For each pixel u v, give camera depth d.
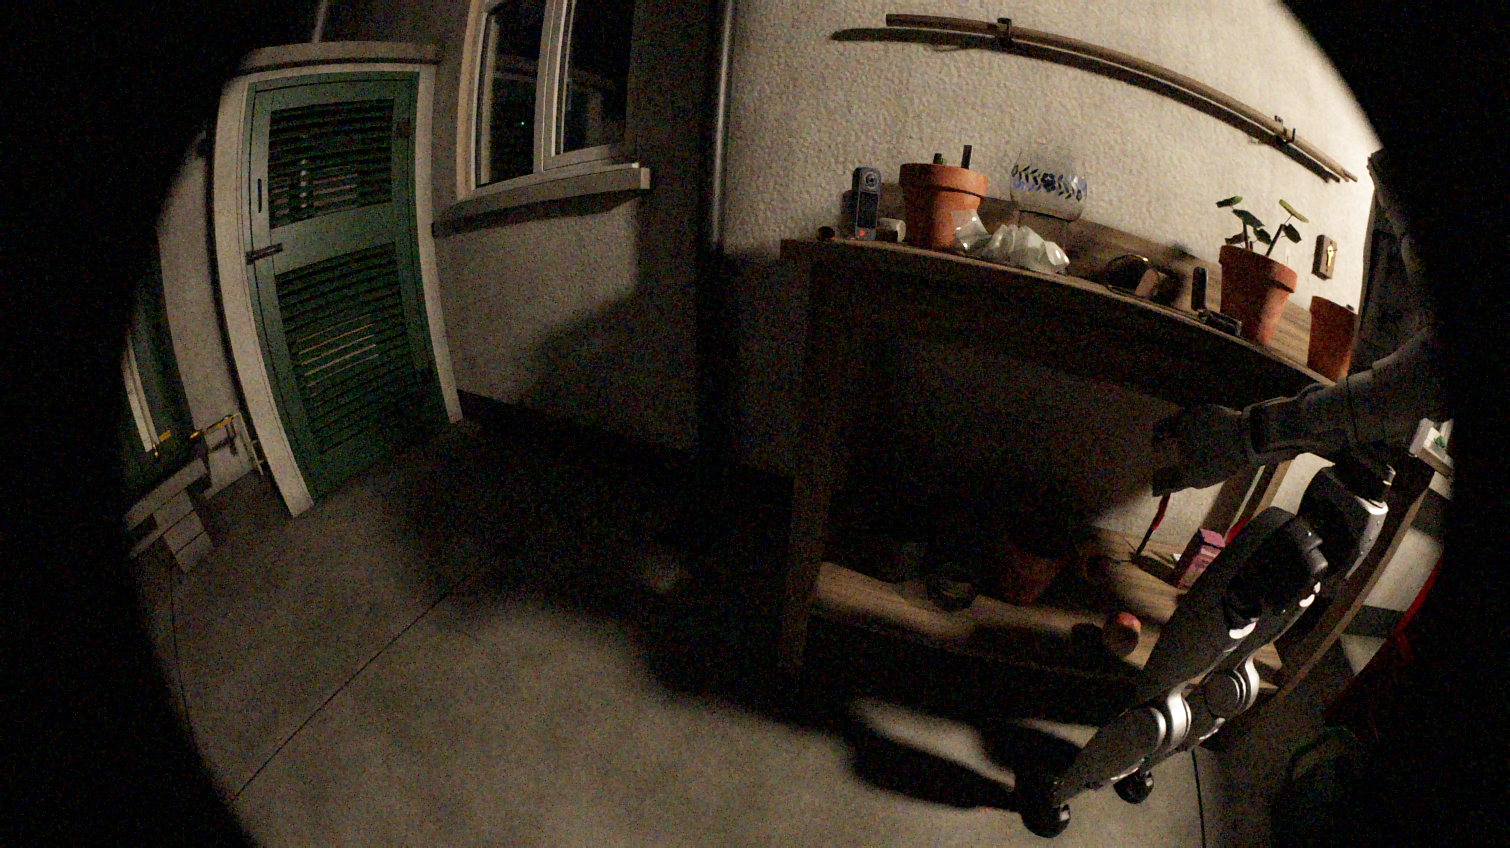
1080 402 0.913
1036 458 1.013
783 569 1.200
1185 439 0.343
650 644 0.942
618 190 1.033
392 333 1.405
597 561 1.163
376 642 0.760
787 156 0.910
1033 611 0.744
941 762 0.708
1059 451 0.982
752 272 1.074
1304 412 0.201
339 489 1.257
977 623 0.725
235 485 1.095
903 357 1.036
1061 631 0.694
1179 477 0.367
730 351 1.183
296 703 0.512
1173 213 0.639
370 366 1.331
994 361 0.957
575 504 1.380
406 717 0.625
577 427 1.555
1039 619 0.725
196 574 0.608
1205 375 0.371
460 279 1.486
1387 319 0.135
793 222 0.981
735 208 1.011
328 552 0.964
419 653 0.778
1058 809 0.541
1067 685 0.841
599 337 1.340
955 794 0.642
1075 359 0.436
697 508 1.418
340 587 0.866
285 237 0.791
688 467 1.431
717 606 1.066
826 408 0.580
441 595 0.952
